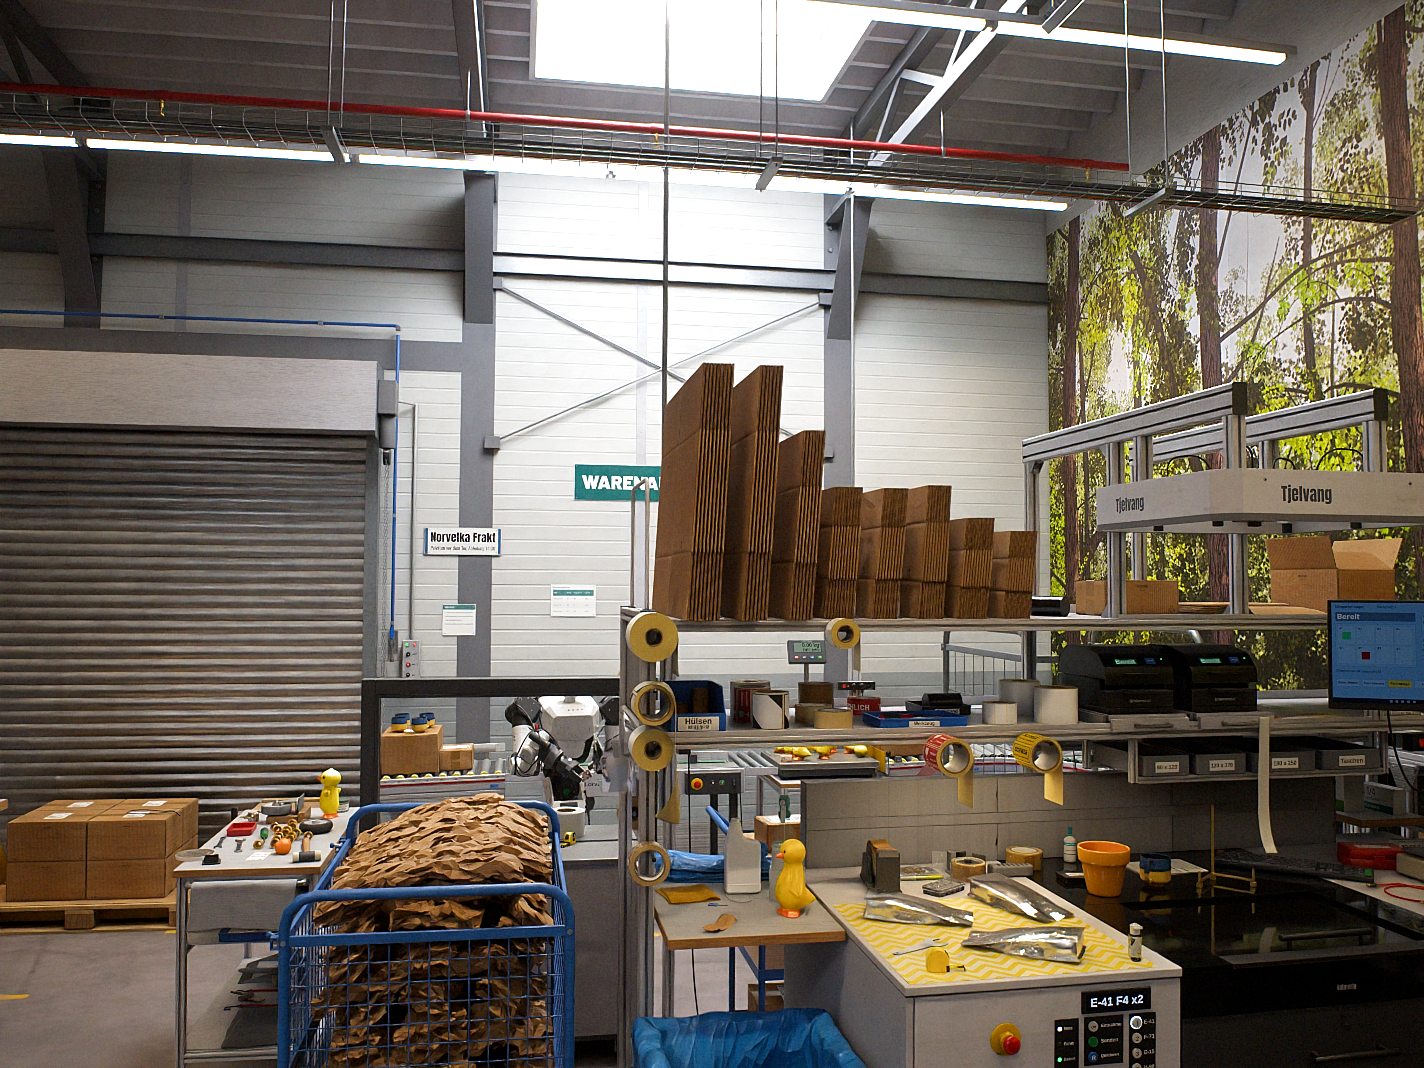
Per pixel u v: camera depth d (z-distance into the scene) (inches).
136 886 228.94
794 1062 109.89
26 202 269.70
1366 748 130.94
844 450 303.41
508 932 106.97
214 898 141.38
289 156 246.84
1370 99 193.50
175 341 274.38
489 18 240.34
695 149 300.04
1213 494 100.39
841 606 117.93
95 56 259.30
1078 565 296.53
